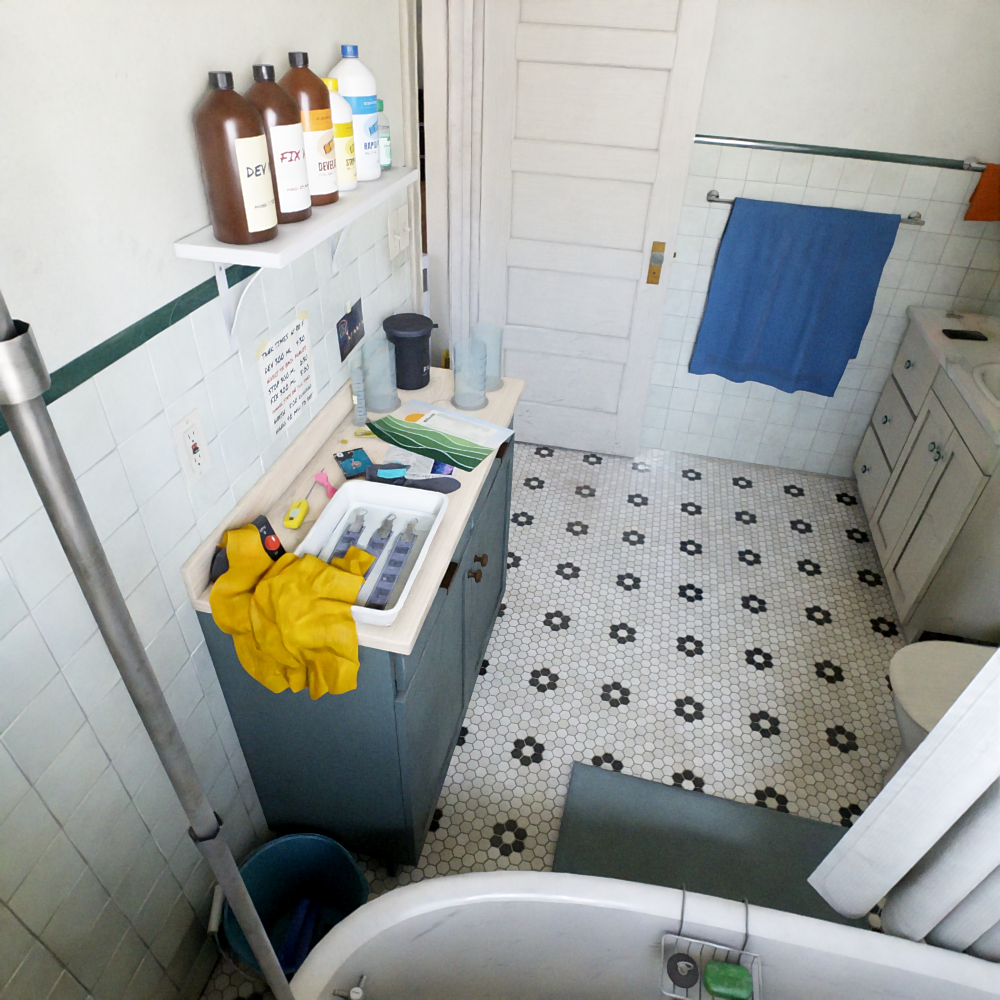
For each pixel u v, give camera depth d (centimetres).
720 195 258.6
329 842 147.7
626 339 287.0
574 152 248.7
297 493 142.9
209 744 132.7
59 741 92.7
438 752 167.5
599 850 172.8
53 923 96.5
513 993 123.9
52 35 74.0
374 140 130.2
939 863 101.0
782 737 202.4
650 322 280.1
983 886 100.3
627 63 229.0
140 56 87.2
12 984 90.1
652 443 327.5
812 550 272.4
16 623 82.6
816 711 210.3
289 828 163.3
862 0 215.7
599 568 259.1
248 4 106.9
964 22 212.9
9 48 69.4
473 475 150.6
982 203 233.7
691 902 108.5
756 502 296.9
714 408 310.0
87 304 86.2
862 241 249.2
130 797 110.7
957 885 98.2
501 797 184.4
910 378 253.7
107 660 100.0
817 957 105.2
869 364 282.9
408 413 170.9
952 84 223.0
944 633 225.9
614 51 227.7
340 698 126.0
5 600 80.4
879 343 277.1
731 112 242.5
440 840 174.4
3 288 74.0
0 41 68.3
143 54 87.6
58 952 98.4
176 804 124.3
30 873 90.8
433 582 123.4
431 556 128.9
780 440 311.9
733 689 216.1
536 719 204.6
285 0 116.6
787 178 250.2
